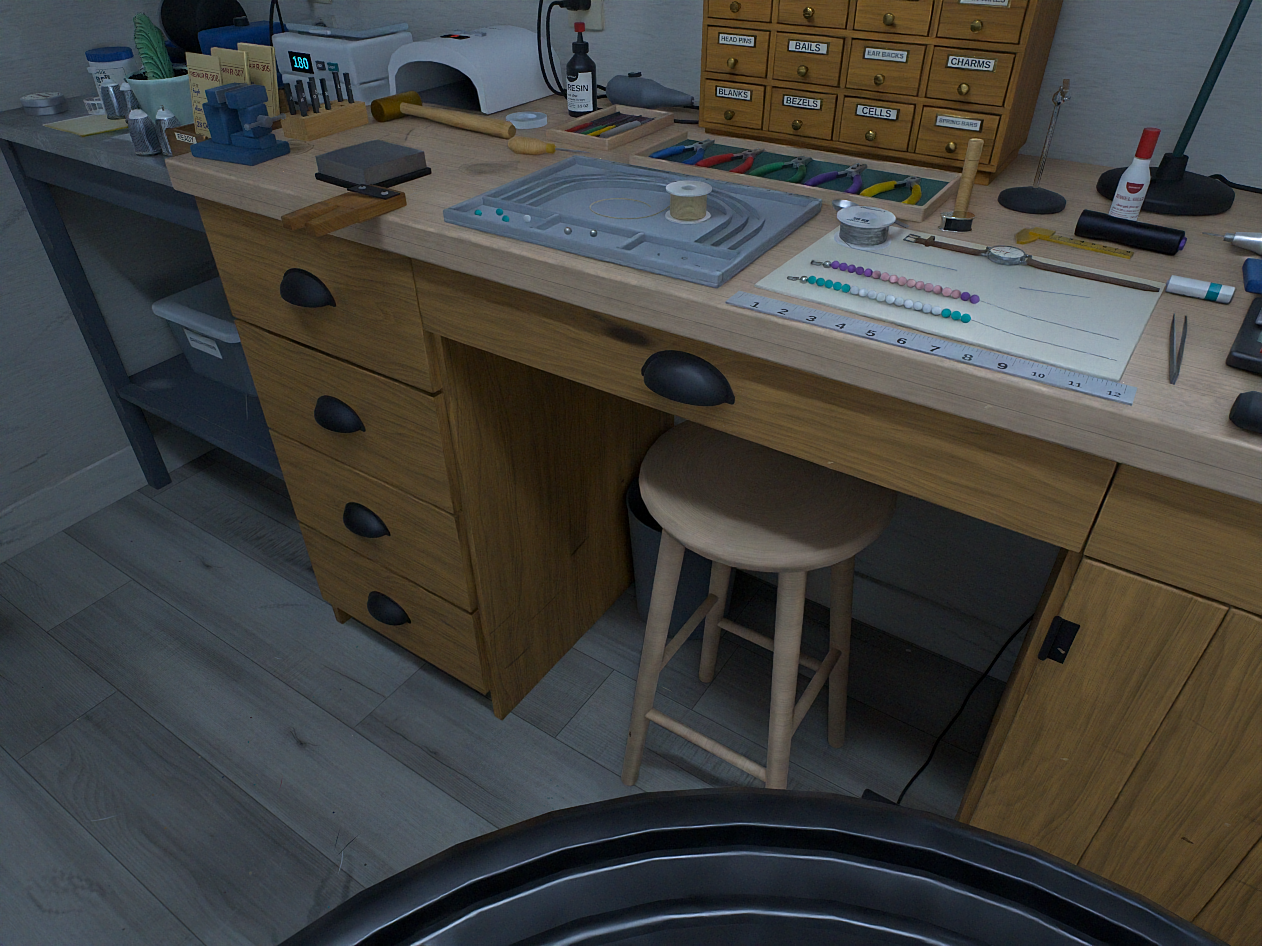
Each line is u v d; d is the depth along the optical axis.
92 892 1.214
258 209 1.029
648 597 1.563
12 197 1.603
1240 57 0.910
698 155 1.027
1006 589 1.425
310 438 1.286
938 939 0.243
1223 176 0.951
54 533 1.868
